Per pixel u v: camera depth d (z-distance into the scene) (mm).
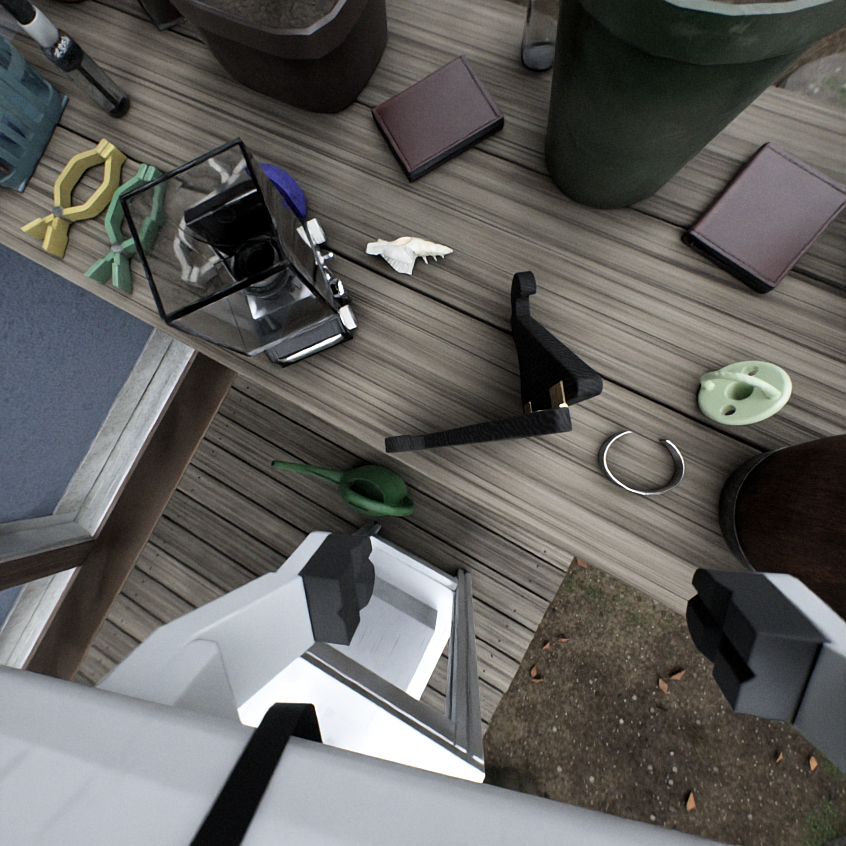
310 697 430
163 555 1164
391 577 925
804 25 151
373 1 296
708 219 284
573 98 228
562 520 289
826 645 51
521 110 324
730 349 285
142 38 381
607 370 295
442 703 1024
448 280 318
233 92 362
